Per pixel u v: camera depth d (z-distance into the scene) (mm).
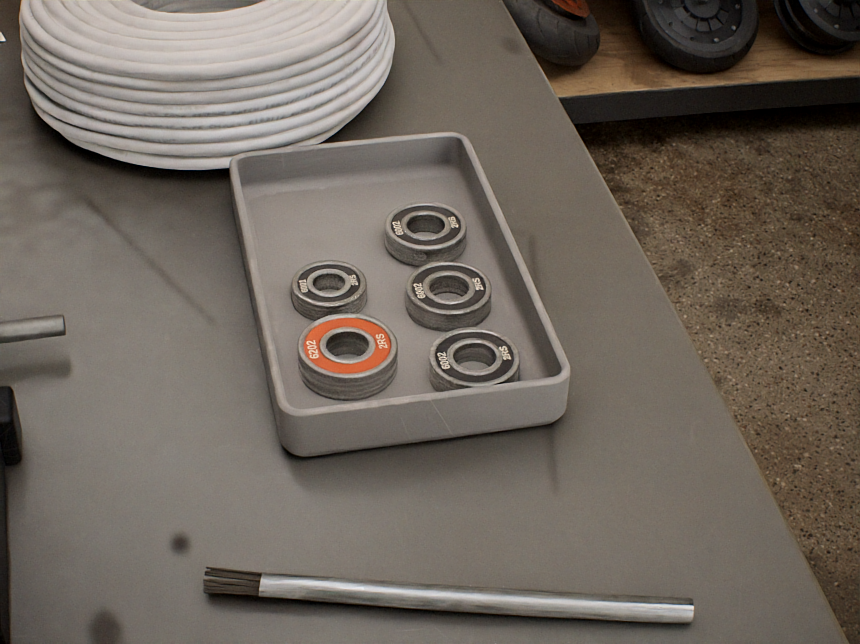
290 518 475
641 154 2312
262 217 597
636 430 510
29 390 520
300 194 610
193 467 492
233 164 594
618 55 2315
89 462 493
